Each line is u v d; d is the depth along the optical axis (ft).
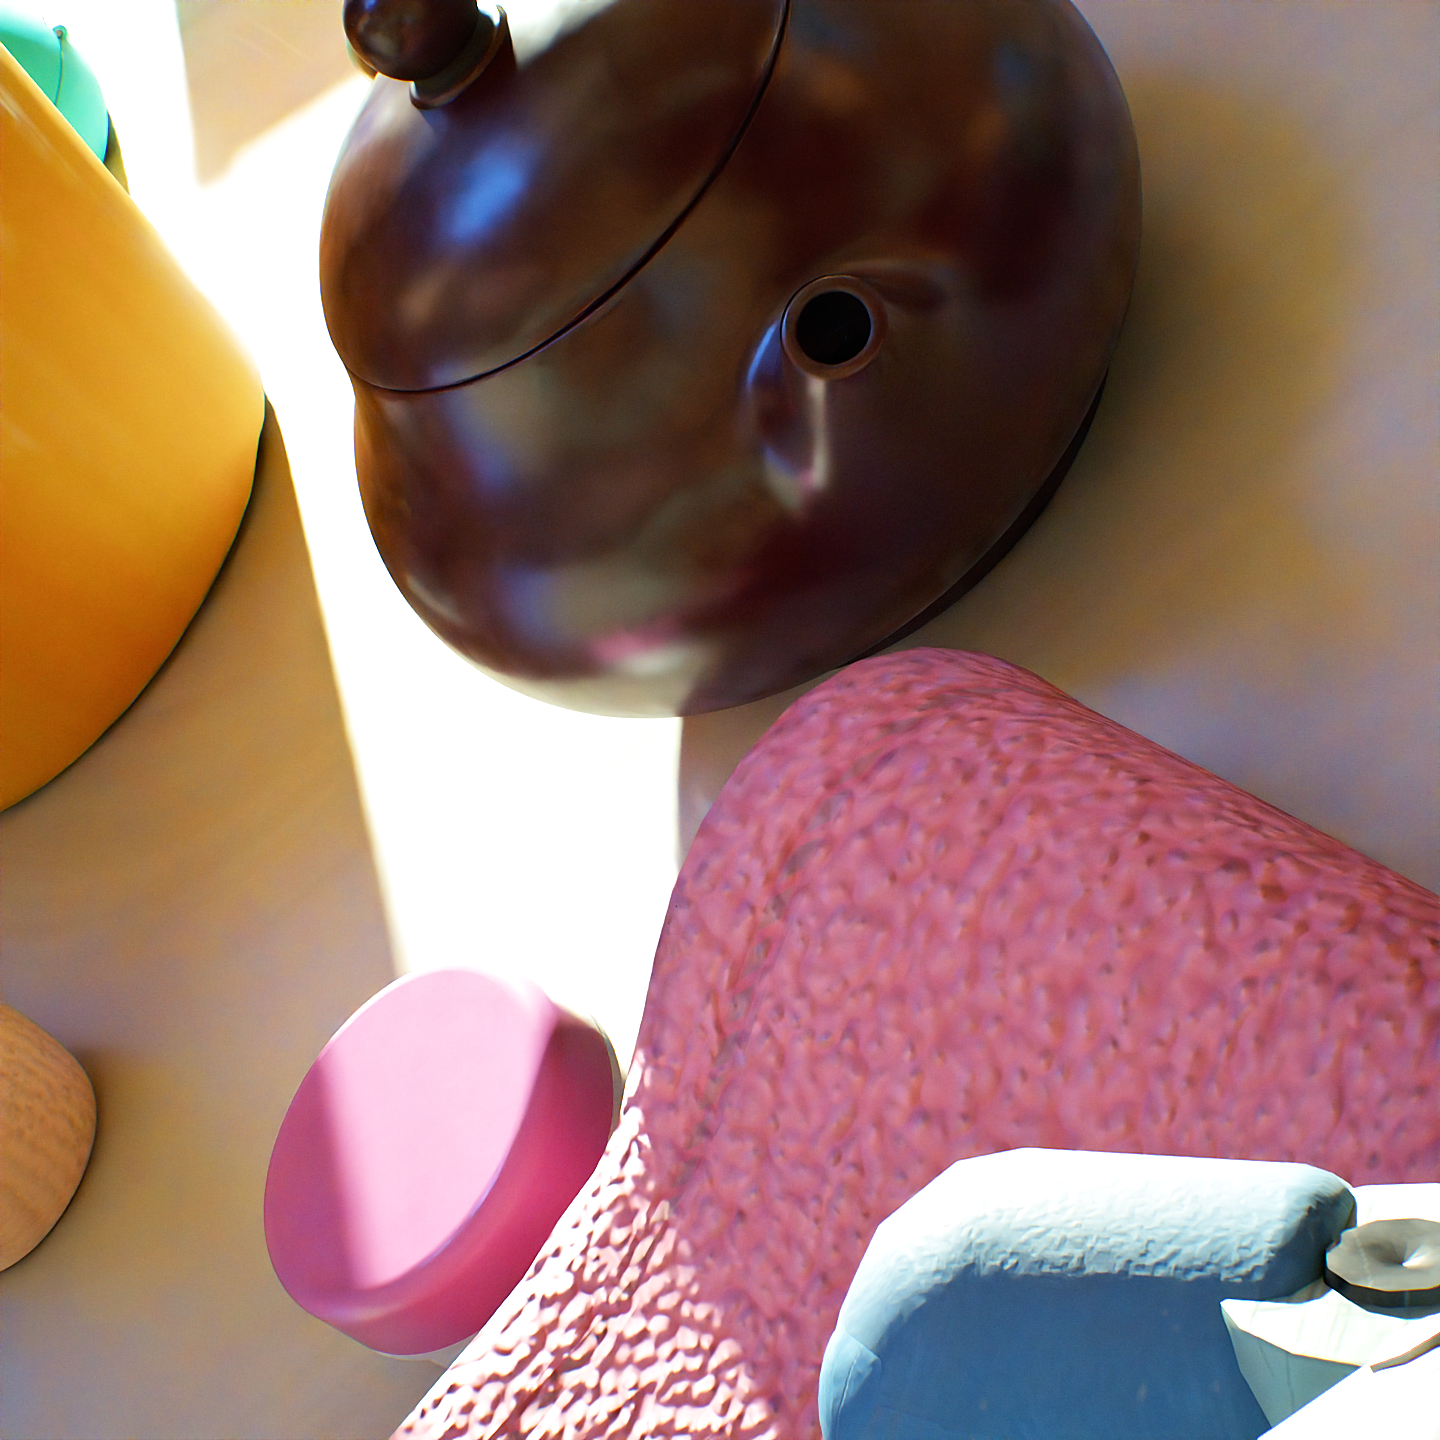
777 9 1.004
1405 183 1.057
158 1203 1.224
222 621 1.420
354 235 1.046
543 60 1.007
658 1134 0.921
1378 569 0.976
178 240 1.653
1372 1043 0.749
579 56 1.001
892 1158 0.844
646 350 0.993
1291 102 1.118
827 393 0.924
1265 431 1.040
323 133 1.607
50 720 1.407
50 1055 1.266
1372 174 1.070
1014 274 0.995
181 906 1.322
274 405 1.491
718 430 0.993
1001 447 1.005
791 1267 0.868
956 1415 0.327
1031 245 0.999
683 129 0.983
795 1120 0.870
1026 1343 0.326
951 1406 0.327
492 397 1.016
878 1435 0.332
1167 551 1.042
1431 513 0.973
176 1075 1.261
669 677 1.042
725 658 1.031
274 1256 1.029
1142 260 1.127
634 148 0.983
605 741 1.188
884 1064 0.848
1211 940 0.790
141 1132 1.256
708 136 0.983
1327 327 1.046
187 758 1.379
